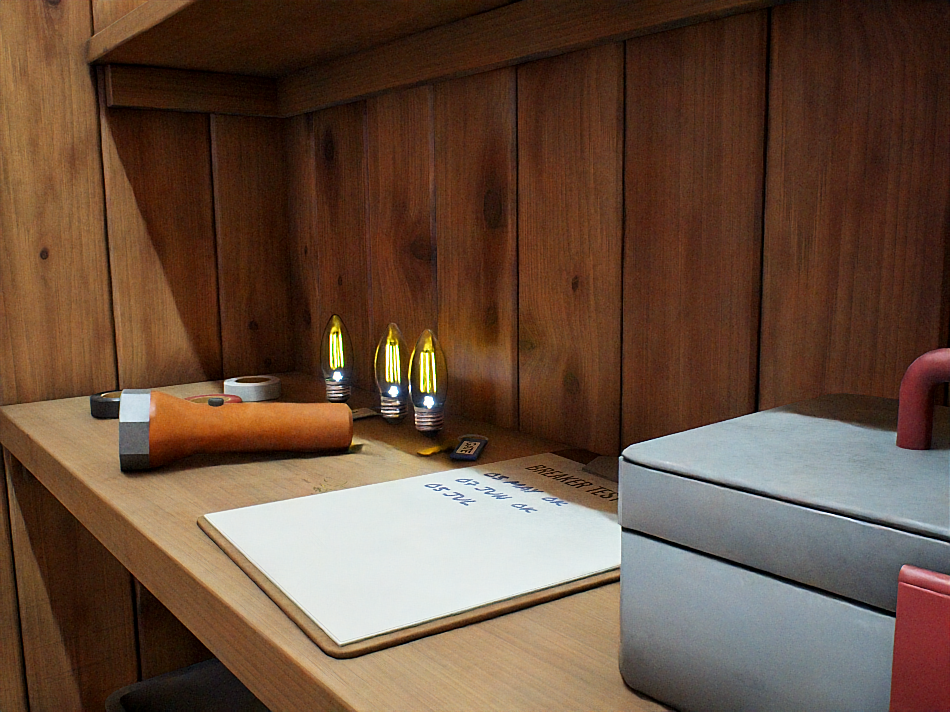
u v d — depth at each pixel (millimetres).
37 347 995
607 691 365
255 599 459
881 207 532
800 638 299
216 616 471
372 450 761
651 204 673
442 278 899
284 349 1177
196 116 1073
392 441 791
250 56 958
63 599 1042
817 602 293
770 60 582
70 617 1049
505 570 479
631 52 673
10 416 918
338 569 483
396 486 635
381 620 420
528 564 486
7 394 981
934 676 256
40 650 1033
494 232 826
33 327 990
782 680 307
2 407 964
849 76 539
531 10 722
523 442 781
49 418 905
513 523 553
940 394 517
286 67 1029
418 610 430
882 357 541
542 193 768
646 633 352
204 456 748
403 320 965
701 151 632
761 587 309
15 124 956
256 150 1123
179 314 1088
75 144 995
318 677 380
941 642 254
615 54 686
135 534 579
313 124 1082
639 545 350
